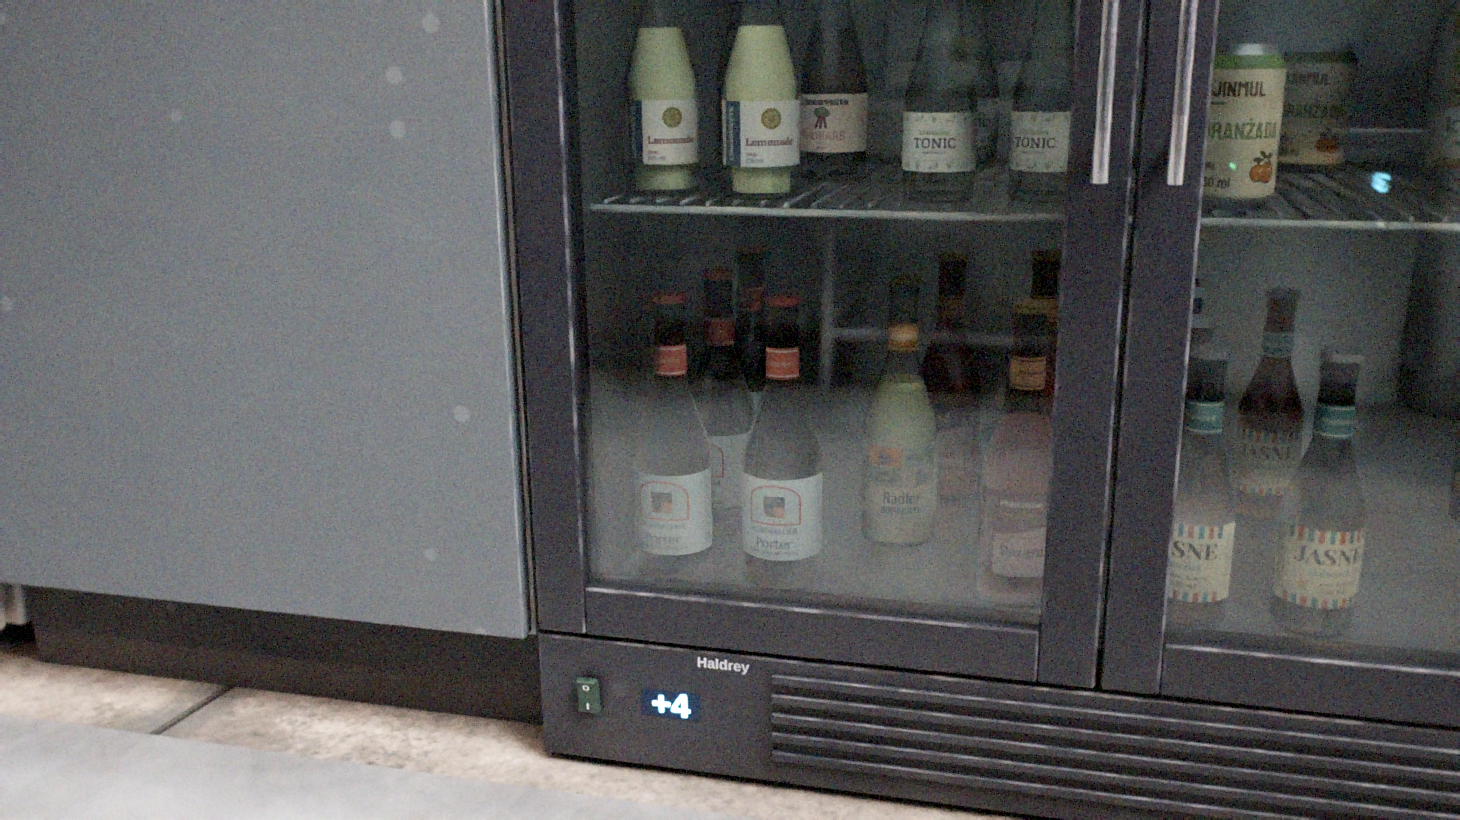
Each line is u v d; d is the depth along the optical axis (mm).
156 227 1047
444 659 1162
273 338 1047
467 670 1159
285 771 1079
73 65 1026
